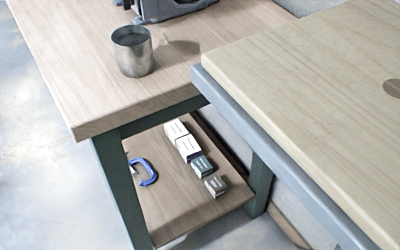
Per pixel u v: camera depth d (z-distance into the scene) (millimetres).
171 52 772
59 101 678
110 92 692
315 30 420
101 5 905
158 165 1397
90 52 777
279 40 408
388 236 253
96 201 1534
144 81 711
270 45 402
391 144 307
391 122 323
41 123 1839
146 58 692
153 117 781
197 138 1483
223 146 1613
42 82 2051
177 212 1261
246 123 352
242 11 875
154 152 1439
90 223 1467
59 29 838
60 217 1488
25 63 2169
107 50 781
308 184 304
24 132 1800
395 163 293
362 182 282
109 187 848
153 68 734
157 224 1233
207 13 872
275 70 374
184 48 780
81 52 778
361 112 332
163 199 1297
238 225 1450
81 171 1639
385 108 335
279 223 1429
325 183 290
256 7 886
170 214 1257
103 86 704
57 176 1623
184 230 1216
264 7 885
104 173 796
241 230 1434
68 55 771
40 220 1480
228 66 379
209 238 1416
